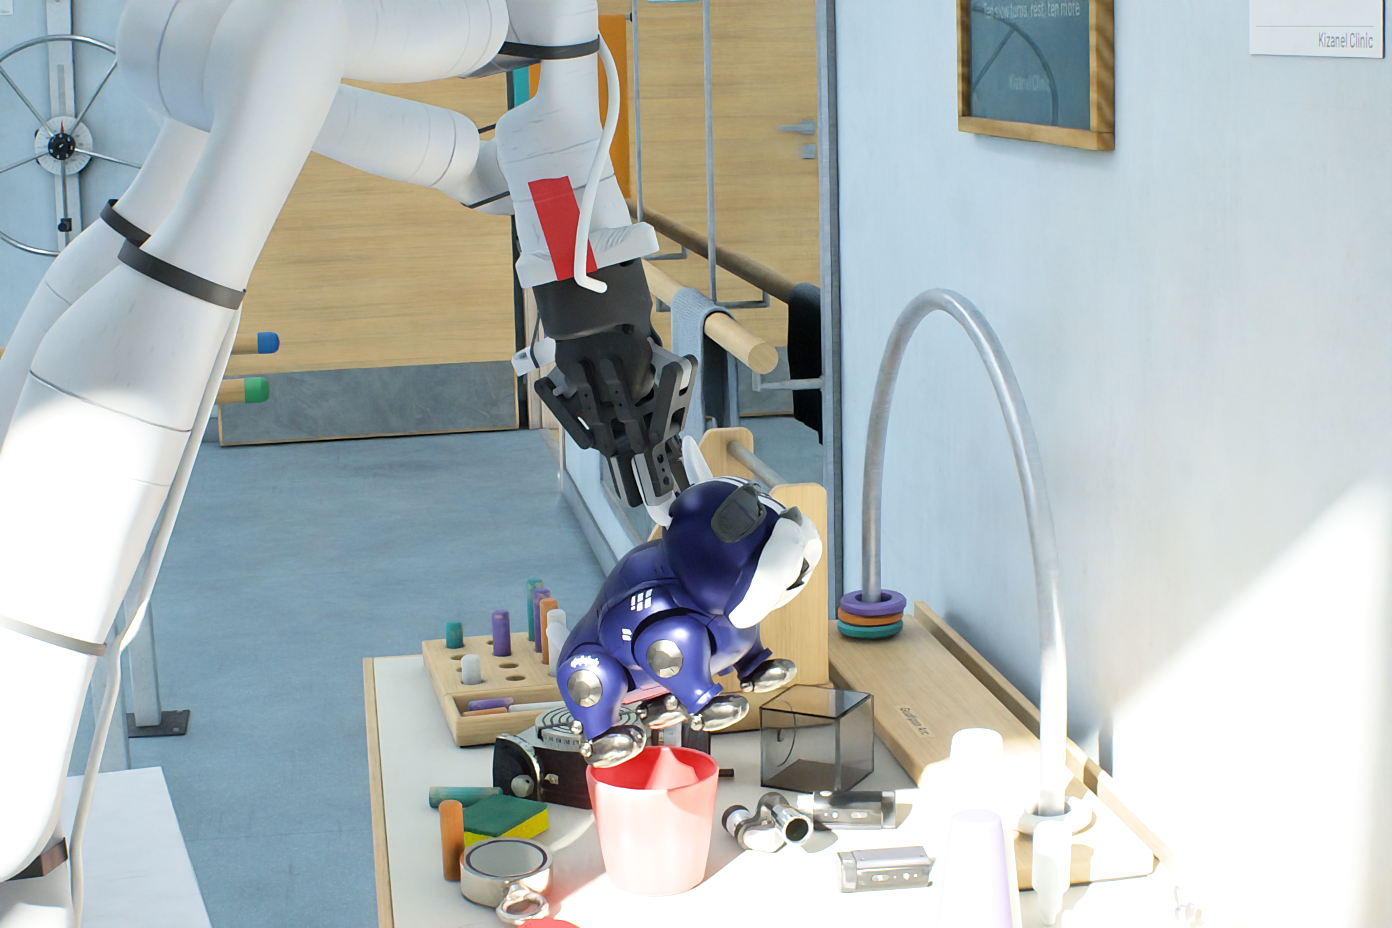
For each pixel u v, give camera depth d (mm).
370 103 1734
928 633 2275
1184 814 1721
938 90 2316
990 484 2219
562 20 1310
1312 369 1439
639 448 1397
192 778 4151
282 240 7564
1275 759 1535
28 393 1048
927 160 2380
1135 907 1593
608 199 1356
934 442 2426
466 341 7757
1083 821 1673
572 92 1331
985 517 2244
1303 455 1463
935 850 1726
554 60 1315
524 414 7995
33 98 7448
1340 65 1360
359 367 7706
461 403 7798
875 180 2619
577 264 1305
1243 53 1513
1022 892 1632
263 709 4592
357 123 1729
